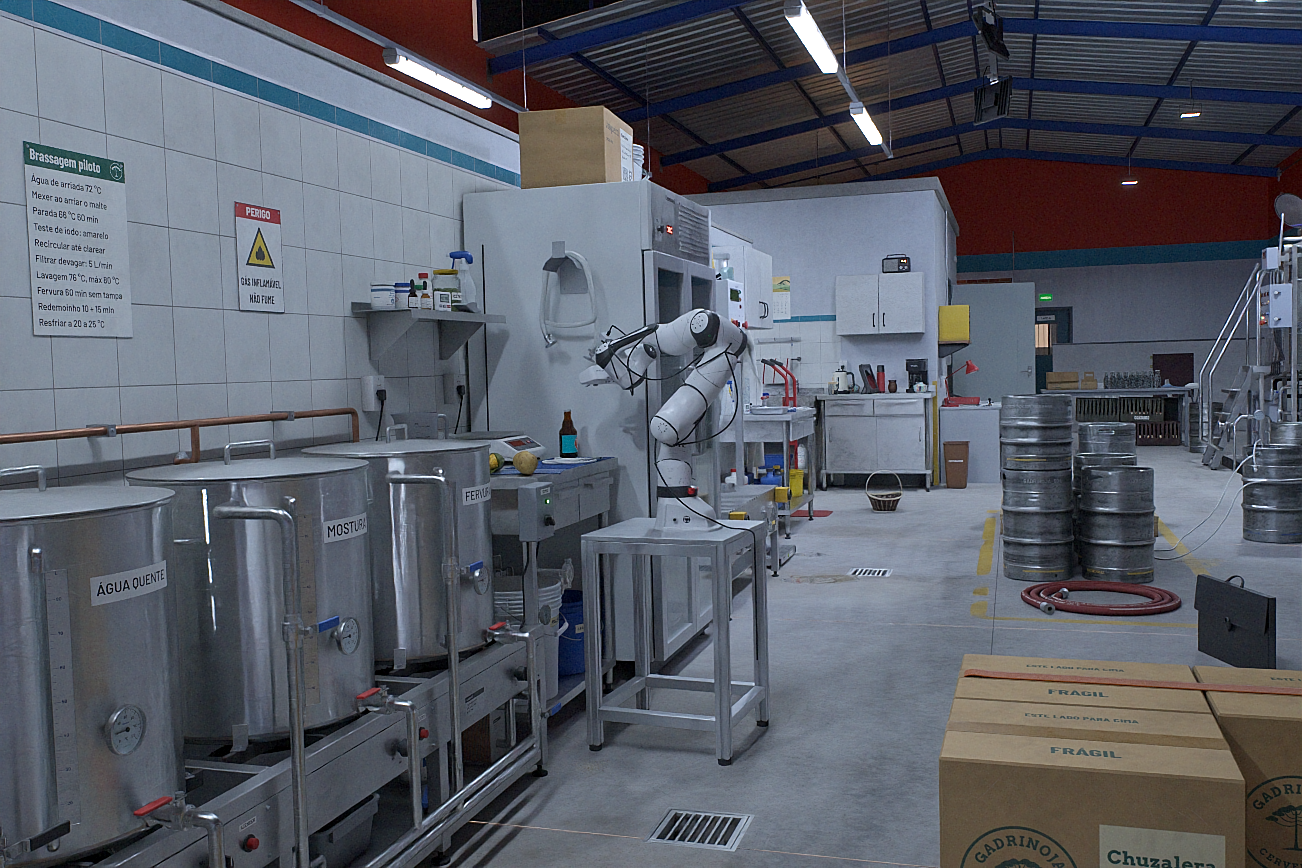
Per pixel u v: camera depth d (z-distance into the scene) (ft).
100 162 8.975
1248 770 4.868
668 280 17.099
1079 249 71.864
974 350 45.032
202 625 7.768
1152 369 59.088
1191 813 4.180
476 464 10.253
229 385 10.445
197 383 10.036
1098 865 4.292
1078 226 71.802
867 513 30.301
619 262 14.194
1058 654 15.500
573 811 10.474
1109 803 4.267
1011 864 4.390
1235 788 4.130
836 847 9.543
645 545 11.732
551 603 12.468
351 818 8.686
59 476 8.575
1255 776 4.861
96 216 8.930
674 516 12.131
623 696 12.681
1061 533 20.472
